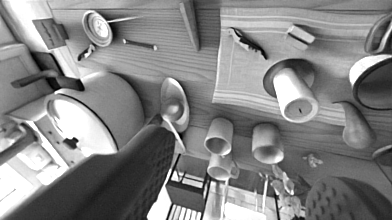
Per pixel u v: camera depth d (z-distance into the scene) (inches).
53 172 75.79
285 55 14.25
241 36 14.09
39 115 63.64
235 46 15.09
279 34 13.48
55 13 19.18
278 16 12.80
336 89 14.55
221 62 16.36
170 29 16.09
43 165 72.76
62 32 19.83
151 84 20.92
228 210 59.45
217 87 18.15
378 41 11.81
